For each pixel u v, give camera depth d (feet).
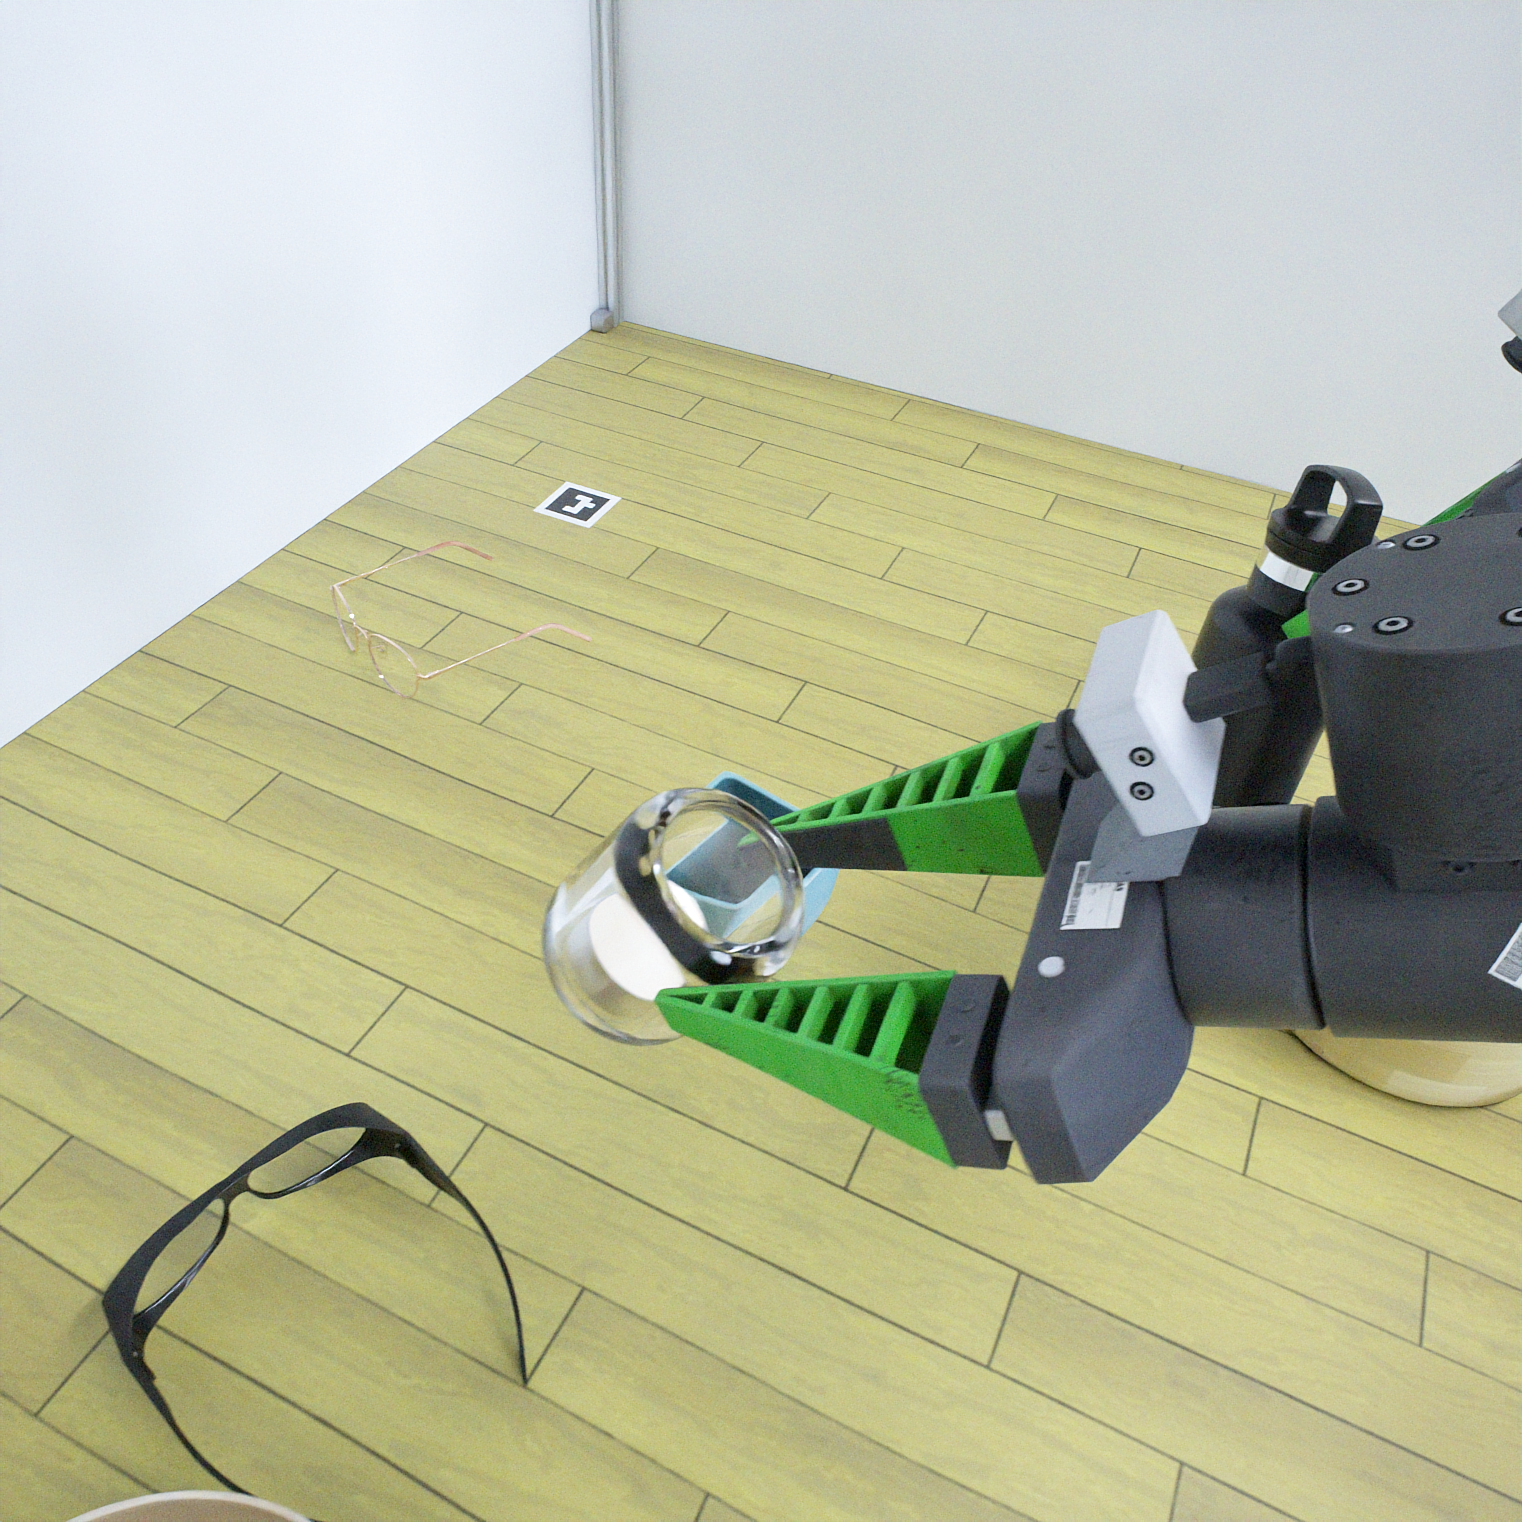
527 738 2.893
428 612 3.228
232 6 2.711
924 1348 1.921
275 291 3.086
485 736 2.892
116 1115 2.150
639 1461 1.788
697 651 3.157
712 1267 1.999
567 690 3.025
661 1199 2.080
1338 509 3.799
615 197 4.229
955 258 3.890
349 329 3.367
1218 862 0.955
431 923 2.485
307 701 2.955
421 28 3.245
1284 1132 2.223
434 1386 1.850
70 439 2.697
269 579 3.303
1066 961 0.951
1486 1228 2.105
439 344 3.736
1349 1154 2.196
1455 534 0.857
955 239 3.856
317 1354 1.876
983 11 3.453
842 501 3.711
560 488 3.695
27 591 2.724
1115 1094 0.933
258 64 2.822
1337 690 0.823
